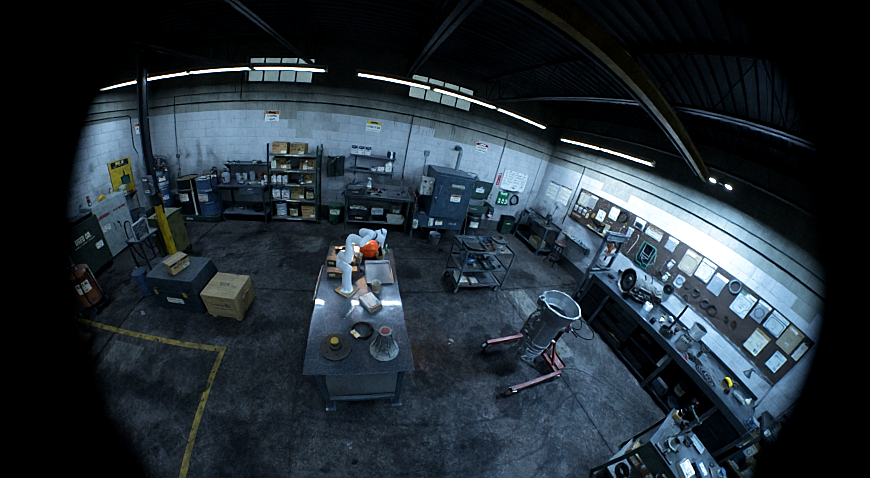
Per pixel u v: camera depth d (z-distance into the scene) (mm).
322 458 1297
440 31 1523
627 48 1450
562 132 5689
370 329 1790
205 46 2167
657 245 3313
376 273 2475
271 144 3925
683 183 2787
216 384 1400
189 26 1334
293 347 2162
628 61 978
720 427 1197
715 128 1679
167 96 2254
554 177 6093
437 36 1641
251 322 2202
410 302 3395
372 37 3021
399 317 1997
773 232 1337
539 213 6714
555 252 6029
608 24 1252
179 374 1239
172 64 1960
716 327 2088
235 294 2033
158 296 1559
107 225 1469
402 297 3449
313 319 1694
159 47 894
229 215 4095
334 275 2201
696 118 1910
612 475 1257
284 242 3852
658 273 3263
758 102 761
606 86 2635
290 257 3530
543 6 704
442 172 4659
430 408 2016
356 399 1741
